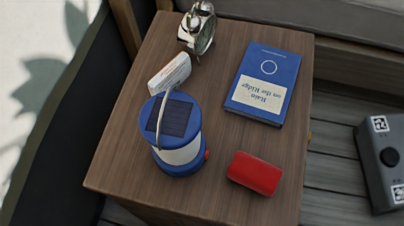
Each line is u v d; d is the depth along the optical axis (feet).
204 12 1.960
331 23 2.971
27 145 1.930
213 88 2.098
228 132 1.931
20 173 1.873
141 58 2.263
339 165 3.638
